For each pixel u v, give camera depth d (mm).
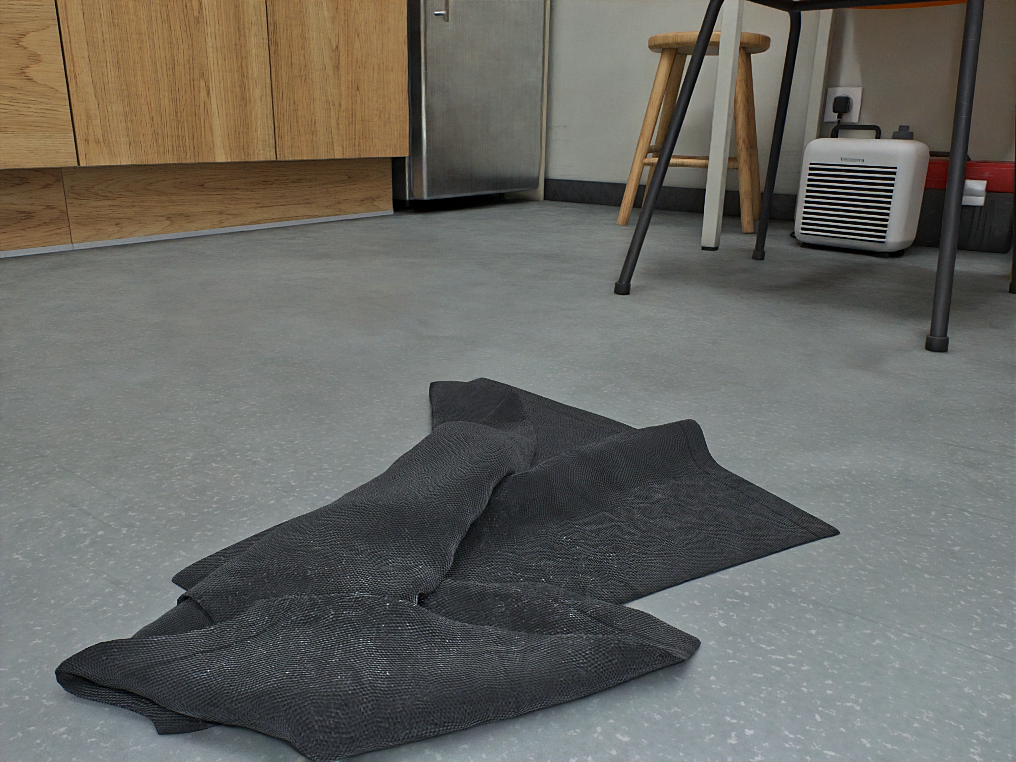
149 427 635
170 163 1512
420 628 357
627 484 534
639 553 459
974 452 620
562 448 605
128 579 427
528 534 474
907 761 315
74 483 536
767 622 401
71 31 1324
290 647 339
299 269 1313
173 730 320
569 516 496
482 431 519
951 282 899
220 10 1535
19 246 1383
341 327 953
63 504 507
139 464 568
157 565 441
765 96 2128
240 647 343
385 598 368
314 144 1782
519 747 318
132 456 581
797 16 1283
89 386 728
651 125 1929
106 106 1394
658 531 484
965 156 895
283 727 302
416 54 1994
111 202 1499
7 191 1351
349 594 369
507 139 2329
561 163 2536
